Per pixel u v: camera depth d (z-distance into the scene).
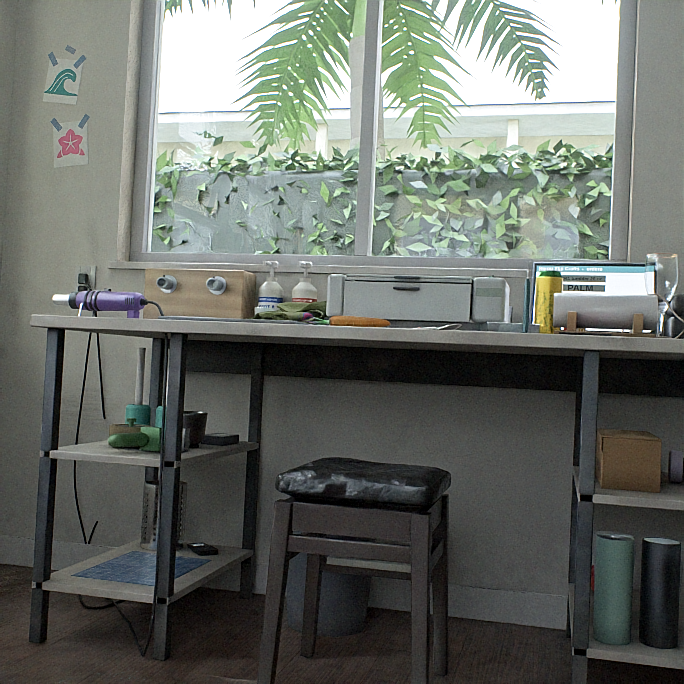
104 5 2.703
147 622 2.172
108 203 2.670
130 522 2.606
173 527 1.915
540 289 1.911
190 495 2.563
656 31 2.301
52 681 1.752
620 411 2.281
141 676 1.803
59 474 2.670
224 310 2.413
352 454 2.450
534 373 2.280
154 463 1.925
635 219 2.293
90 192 2.687
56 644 1.975
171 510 1.910
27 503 2.693
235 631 2.135
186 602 2.368
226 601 2.397
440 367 2.341
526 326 1.755
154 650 1.905
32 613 1.981
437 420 2.397
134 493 2.607
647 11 2.309
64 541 2.656
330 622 2.127
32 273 2.724
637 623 1.878
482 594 2.335
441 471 1.854
